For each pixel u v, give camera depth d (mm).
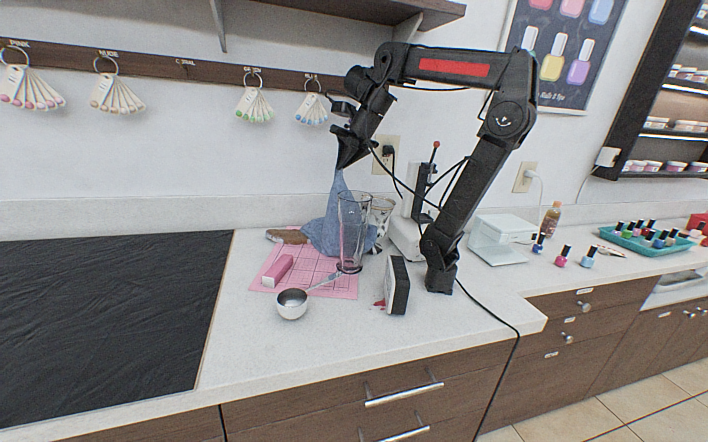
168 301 489
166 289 518
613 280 848
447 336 469
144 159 654
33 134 577
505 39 772
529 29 791
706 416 1302
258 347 418
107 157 631
